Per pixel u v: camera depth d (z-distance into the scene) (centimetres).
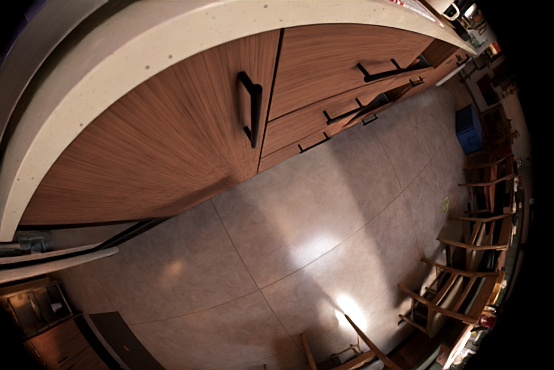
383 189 94.6
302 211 92.5
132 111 12.0
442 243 87.2
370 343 49.0
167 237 89.5
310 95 26.9
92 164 13.9
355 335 77.8
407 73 37.5
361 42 15.5
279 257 88.7
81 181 14.6
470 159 101.4
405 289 73.8
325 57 17.2
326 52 16.2
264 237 90.3
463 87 127.1
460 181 96.4
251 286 85.9
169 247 88.6
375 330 77.4
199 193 59.6
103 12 6.3
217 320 81.7
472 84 108.0
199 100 16.0
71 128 6.5
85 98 5.8
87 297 78.0
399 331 74.7
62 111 5.1
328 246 89.5
